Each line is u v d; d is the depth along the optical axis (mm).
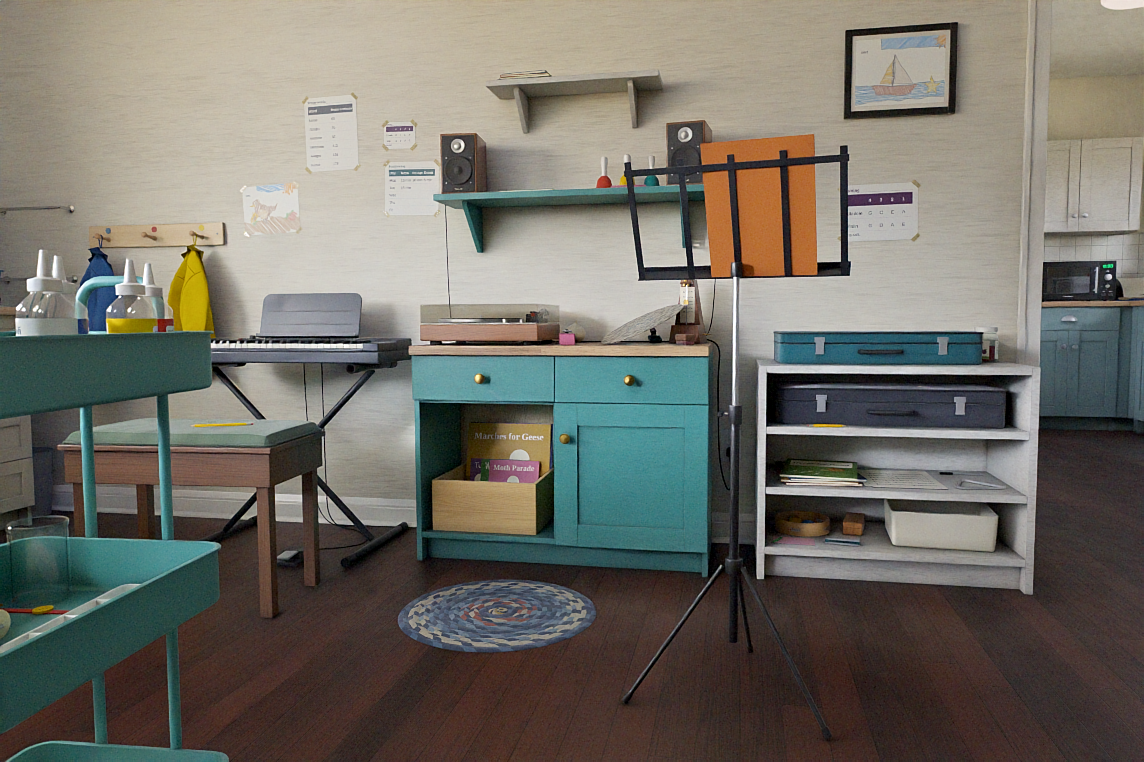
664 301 2895
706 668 1854
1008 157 2642
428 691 1746
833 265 1651
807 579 2481
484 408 3035
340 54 3072
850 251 2758
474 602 2280
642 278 1760
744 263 1669
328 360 2679
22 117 3367
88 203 3333
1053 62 5703
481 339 2607
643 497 2518
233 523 2967
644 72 2685
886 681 1783
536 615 2176
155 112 3243
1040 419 5783
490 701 1699
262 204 3177
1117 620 2135
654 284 2898
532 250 2977
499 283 3011
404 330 3098
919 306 2727
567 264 2955
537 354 2525
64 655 840
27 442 3149
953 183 2680
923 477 2590
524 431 2962
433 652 1950
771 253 1640
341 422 3176
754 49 2775
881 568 2456
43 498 3322
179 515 3321
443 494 2692
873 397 2450
